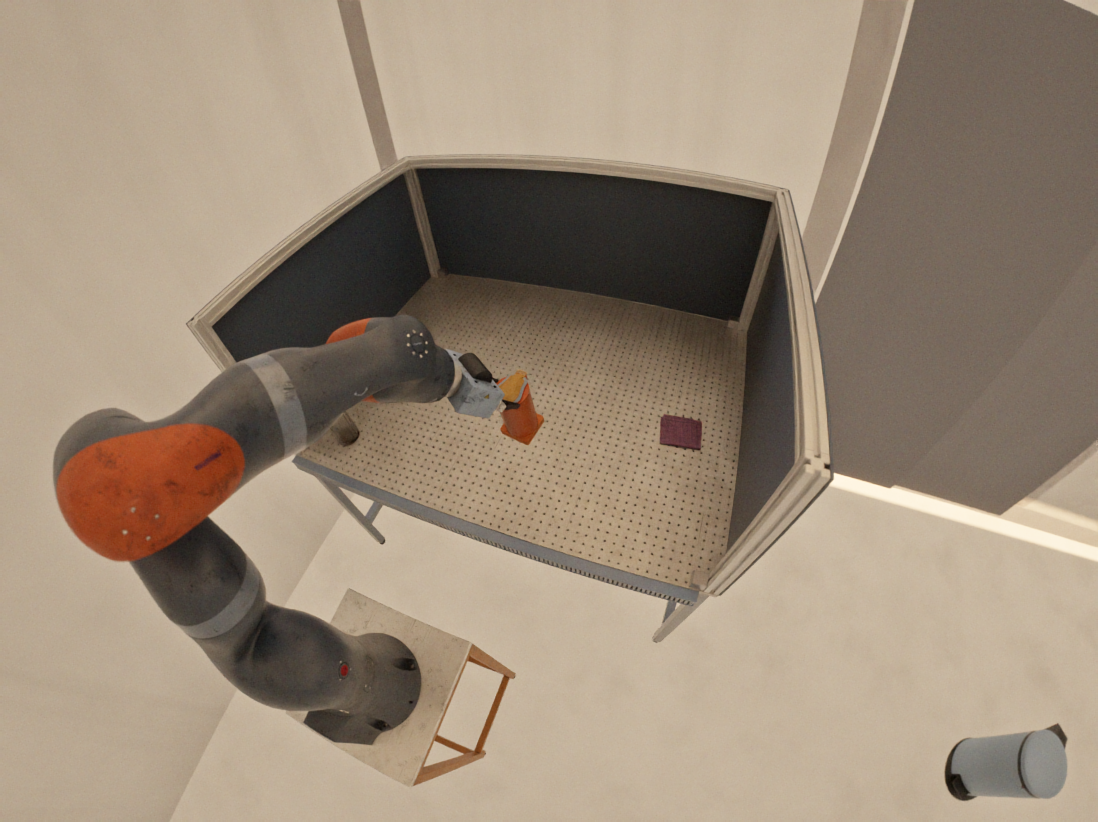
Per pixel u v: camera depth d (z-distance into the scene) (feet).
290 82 3.588
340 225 4.240
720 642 5.239
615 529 3.598
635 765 4.356
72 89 1.692
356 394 1.677
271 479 5.209
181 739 3.903
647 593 3.347
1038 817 2.594
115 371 2.906
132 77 2.088
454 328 5.405
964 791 3.121
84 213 2.215
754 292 4.634
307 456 4.271
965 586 5.071
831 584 5.526
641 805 4.030
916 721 4.040
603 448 4.124
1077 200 2.110
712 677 4.958
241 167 3.524
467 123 4.561
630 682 5.033
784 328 3.126
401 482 4.013
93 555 2.875
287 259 3.710
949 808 3.155
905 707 4.202
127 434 0.952
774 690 4.728
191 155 2.951
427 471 4.077
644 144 4.099
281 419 1.426
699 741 4.458
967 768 3.197
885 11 2.122
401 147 5.097
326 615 5.741
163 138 2.616
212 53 2.634
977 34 1.758
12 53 1.169
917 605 5.071
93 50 1.682
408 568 6.209
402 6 3.500
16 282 1.845
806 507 1.896
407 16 3.593
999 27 1.615
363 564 6.263
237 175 3.520
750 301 4.747
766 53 2.892
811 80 2.903
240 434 1.256
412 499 3.891
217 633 1.320
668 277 5.048
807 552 5.893
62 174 1.916
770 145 3.567
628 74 3.550
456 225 5.498
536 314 5.469
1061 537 5.127
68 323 2.364
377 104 4.642
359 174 5.158
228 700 4.769
